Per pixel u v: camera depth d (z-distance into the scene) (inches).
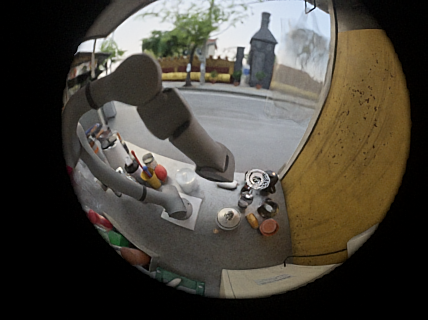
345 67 6.22
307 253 3.48
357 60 4.14
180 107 5.02
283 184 17.91
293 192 13.79
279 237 8.91
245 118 122.45
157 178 13.94
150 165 15.68
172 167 19.05
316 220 6.43
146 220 7.49
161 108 4.55
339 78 7.56
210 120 107.61
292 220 10.65
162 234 6.75
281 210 13.59
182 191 15.00
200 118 108.72
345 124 7.01
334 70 8.17
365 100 4.25
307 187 10.97
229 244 8.17
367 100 3.99
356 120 5.50
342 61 6.43
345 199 4.32
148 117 4.28
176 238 7.13
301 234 7.07
